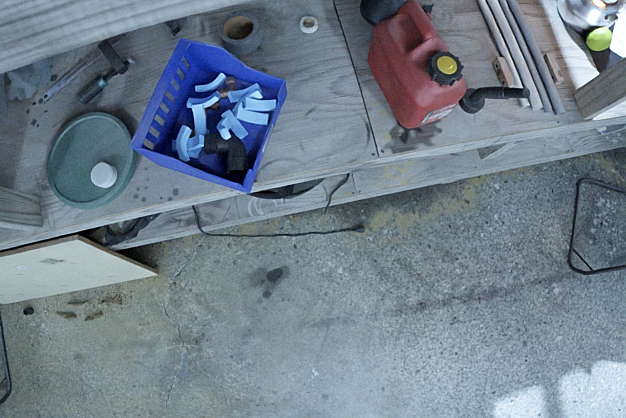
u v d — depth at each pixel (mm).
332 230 1764
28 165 785
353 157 784
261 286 1724
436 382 1651
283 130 794
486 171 1412
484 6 829
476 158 1344
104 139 768
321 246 1752
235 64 722
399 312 1704
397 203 1783
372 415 1629
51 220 764
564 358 1659
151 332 1688
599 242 1751
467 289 1719
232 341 1684
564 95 812
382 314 1703
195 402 1637
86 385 1642
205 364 1666
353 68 817
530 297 1710
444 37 833
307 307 1709
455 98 662
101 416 1618
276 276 1731
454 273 1731
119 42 833
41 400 1625
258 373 1661
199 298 1714
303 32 833
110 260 1376
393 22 652
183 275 1730
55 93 802
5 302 1666
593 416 1608
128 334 1685
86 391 1637
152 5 231
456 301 1710
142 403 1633
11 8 192
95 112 776
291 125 795
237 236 1589
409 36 645
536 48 803
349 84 811
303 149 787
